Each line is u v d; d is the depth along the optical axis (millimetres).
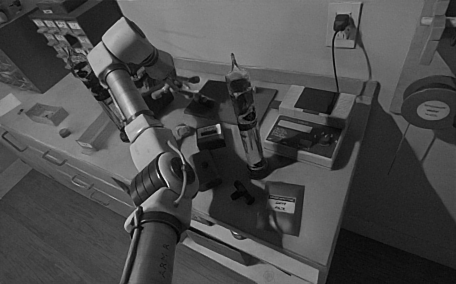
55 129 966
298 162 656
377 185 1034
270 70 845
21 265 1648
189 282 1377
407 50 625
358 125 691
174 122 852
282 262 903
